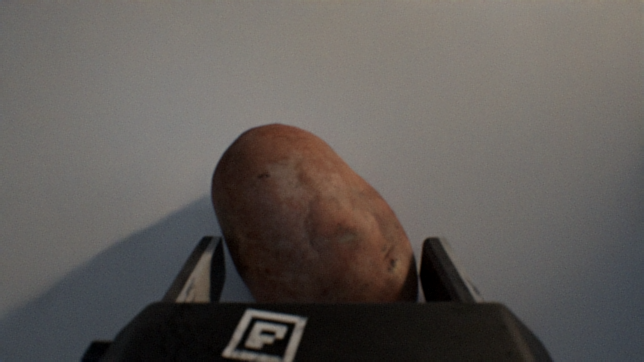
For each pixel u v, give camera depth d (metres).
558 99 0.227
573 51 0.232
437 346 0.096
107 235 0.202
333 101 0.219
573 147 0.224
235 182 0.162
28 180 0.203
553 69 0.230
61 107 0.209
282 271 0.152
